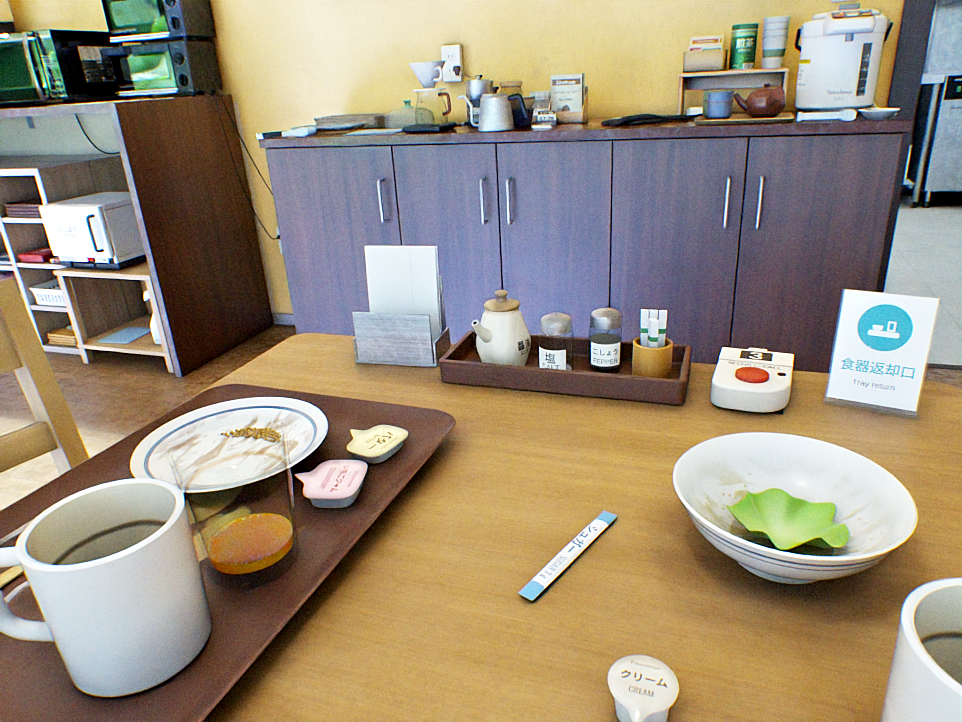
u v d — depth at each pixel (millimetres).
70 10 2905
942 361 2396
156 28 2588
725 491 478
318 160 2238
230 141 2791
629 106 2316
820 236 1827
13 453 931
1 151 3344
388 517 507
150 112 2399
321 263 2389
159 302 2532
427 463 575
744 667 365
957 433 573
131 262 2660
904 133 2074
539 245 2098
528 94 2411
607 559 451
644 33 2216
